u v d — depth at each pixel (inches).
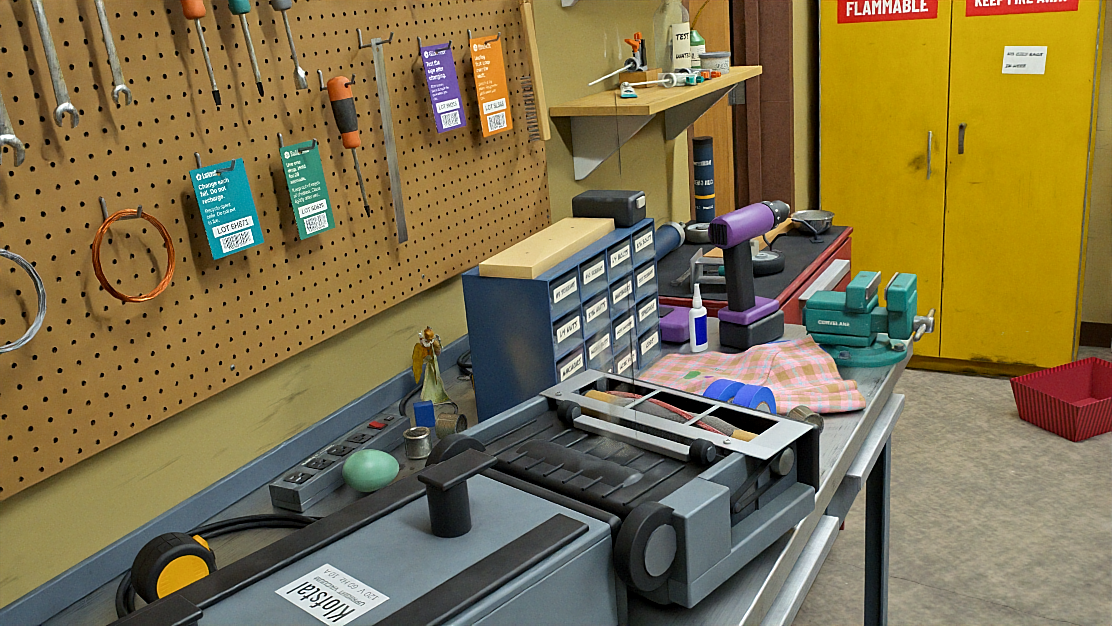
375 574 38.89
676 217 111.13
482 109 71.84
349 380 65.63
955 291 148.44
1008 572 104.11
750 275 72.09
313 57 59.05
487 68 72.24
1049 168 137.52
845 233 101.39
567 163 88.70
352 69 62.06
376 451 56.64
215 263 53.89
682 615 43.72
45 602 47.21
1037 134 136.95
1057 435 131.78
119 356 49.15
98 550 50.14
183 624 32.58
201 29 49.47
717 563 43.68
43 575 47.62
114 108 47.82
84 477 49.13
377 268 65.65
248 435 58.29
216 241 51.53
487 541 40.51
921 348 153.41
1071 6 130.52
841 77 146.91
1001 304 145.91
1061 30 131.89
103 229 46.28
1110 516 112.50
